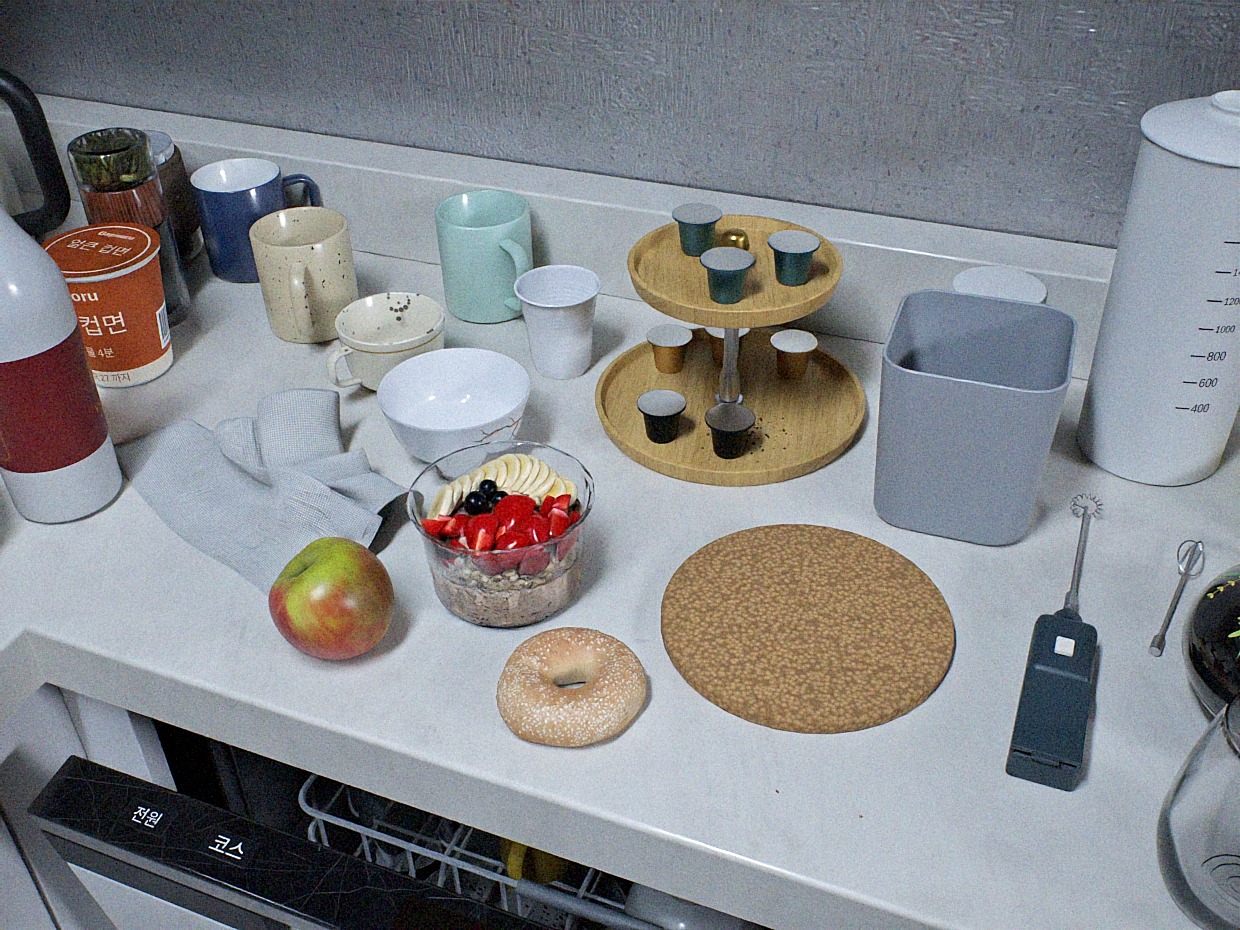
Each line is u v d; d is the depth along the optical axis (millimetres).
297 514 828
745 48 1012
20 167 1328
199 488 899
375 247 1200
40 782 858
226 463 907
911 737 696
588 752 693
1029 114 955
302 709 724
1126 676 731
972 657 746
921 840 640
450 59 1123
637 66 1057
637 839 658
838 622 759
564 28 1064
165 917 801
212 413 983
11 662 782
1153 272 800
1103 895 612
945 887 617
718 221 954
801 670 727
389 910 694
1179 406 837
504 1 1071
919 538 838
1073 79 928
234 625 783
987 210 1009
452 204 1087
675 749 693
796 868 628
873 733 699
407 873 1253
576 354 998
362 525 825
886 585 785
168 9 1214
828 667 728
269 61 1202
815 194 1059
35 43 1304
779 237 873
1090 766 677
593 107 1095
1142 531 839
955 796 663
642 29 1037
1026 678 697
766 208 1059
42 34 1294
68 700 859
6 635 780
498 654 757
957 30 941
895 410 790
